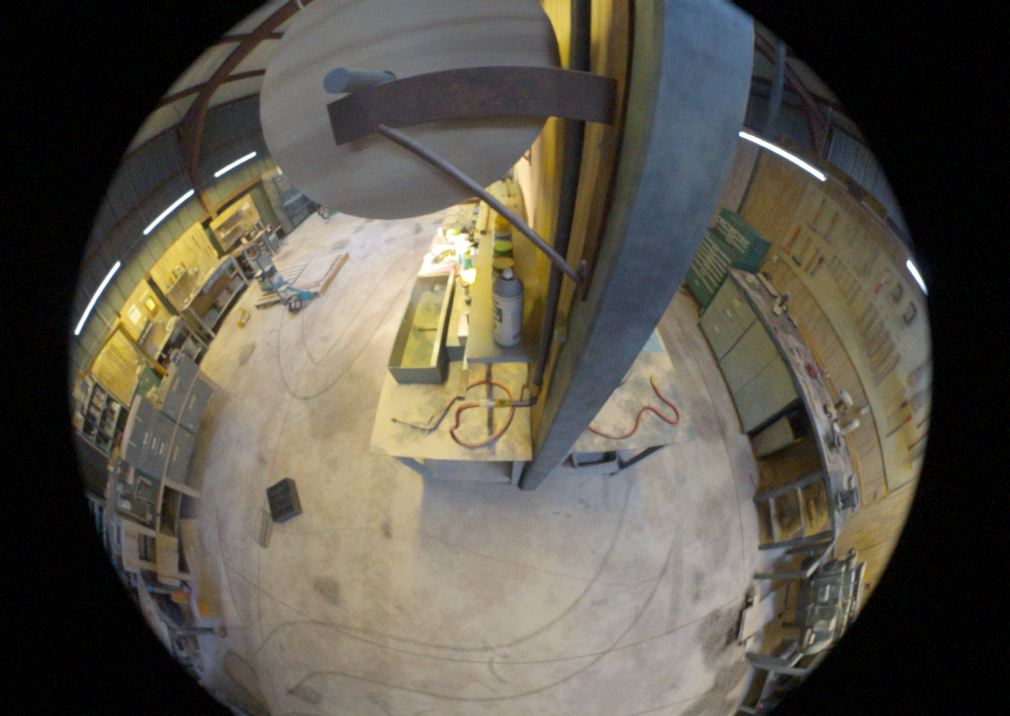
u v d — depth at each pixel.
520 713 0.636
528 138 0.221
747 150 1.637
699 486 1.534
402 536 1.460
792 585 0.634
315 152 0.198
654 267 0.219
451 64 0.137
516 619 1.140
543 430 0.696
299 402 2.042
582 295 0.309
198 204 1.814
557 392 0.511
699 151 0.112
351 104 0.120
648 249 0.203
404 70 0.135
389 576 1.287
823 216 0.645
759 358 1.512
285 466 1.680
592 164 0.226
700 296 2.437
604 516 1.510
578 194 0.295
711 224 2.993
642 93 0.093
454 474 1.533
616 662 0.848
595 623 1.074
